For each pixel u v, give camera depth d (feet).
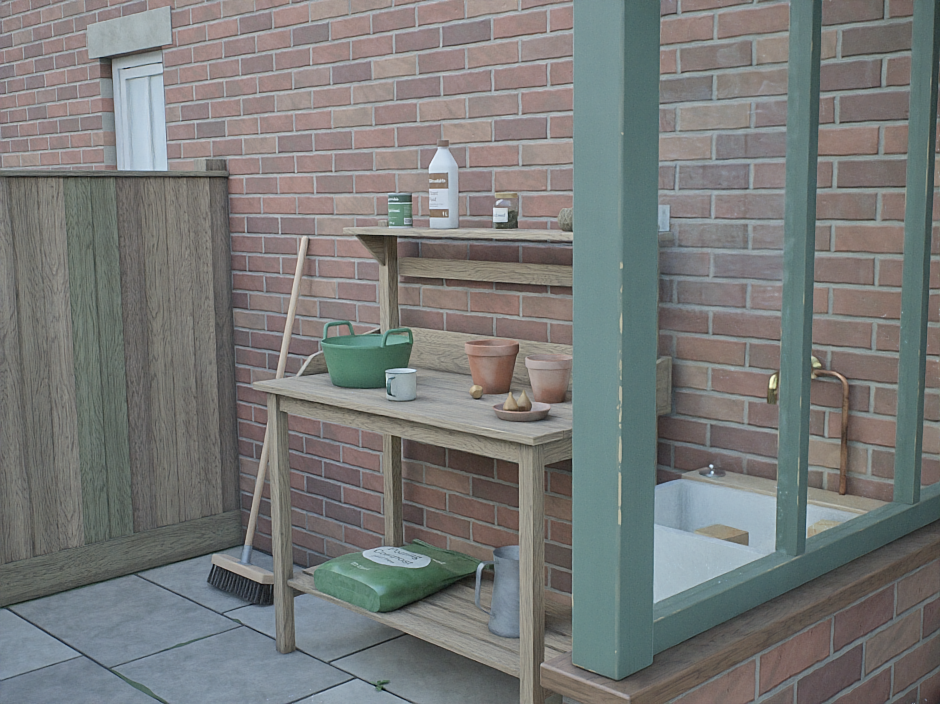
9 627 12.615
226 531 15.320
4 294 12.963
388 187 12.619
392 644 12.032
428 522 12.726
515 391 10.837
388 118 12.500
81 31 17.245
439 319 12.252
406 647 11.949
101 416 13.915
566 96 10.689
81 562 13.896
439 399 10.461
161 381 14.461
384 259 12.316
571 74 10.619
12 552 13.312
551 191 10.942
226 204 14.881
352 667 11.460
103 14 16.717
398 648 11.925
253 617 12.836
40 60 18.314
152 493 14.501
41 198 13.178
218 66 14.738
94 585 13.948
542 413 9.423
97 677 11.283
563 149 10.782
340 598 11.149
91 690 10.989
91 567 13.994
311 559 14.404
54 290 13.376
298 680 11.168
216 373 14.998
